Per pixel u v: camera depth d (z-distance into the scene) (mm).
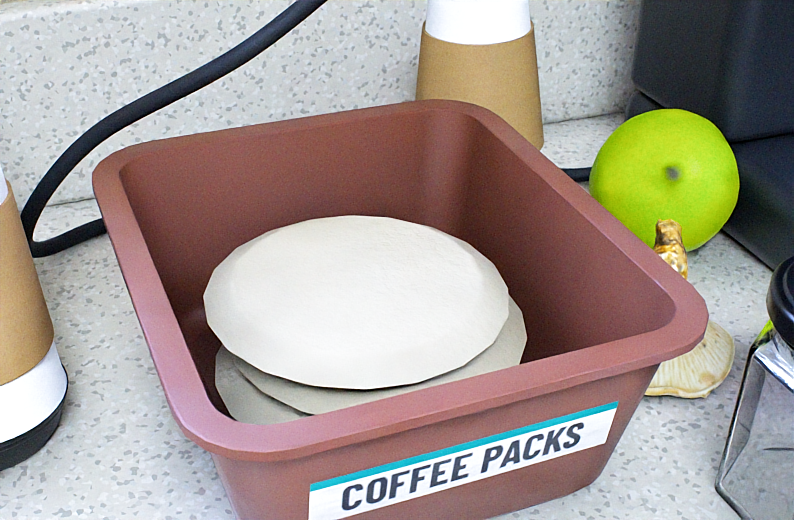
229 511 352
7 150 493
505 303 375
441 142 450
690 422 395
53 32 474
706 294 468
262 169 425
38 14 467
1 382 345
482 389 290
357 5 526
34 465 366
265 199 430
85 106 497
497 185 426
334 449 288
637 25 540
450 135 448
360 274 374
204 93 518
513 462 328
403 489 314
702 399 407
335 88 545
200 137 416
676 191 447
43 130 495
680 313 323
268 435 272
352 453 293
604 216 372
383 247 392
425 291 369
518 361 368
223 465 296
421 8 541
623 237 360
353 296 364
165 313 316
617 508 357
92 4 475
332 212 444
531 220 404
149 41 494
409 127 444
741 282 477
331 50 533
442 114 446
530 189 404
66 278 465
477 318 360
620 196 458
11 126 488
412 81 561
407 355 341
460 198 453
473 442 312
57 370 374
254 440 270
